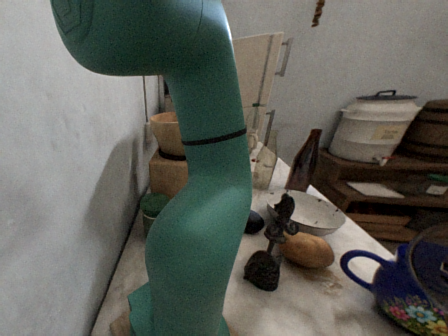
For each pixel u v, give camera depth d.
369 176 1.303
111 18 0.081
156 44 0.102
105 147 0.359
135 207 0.586
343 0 1.120
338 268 0.354
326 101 1.367
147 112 0.682
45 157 0.208
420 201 1.062
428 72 1.151
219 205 0.153
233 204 0.161
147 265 0.148
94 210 0.323
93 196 0.318
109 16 0.081
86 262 0.302
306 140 1.522
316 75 1.317
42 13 0.199
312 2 1.163
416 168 1.127
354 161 1.245
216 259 0.123
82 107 0.278
